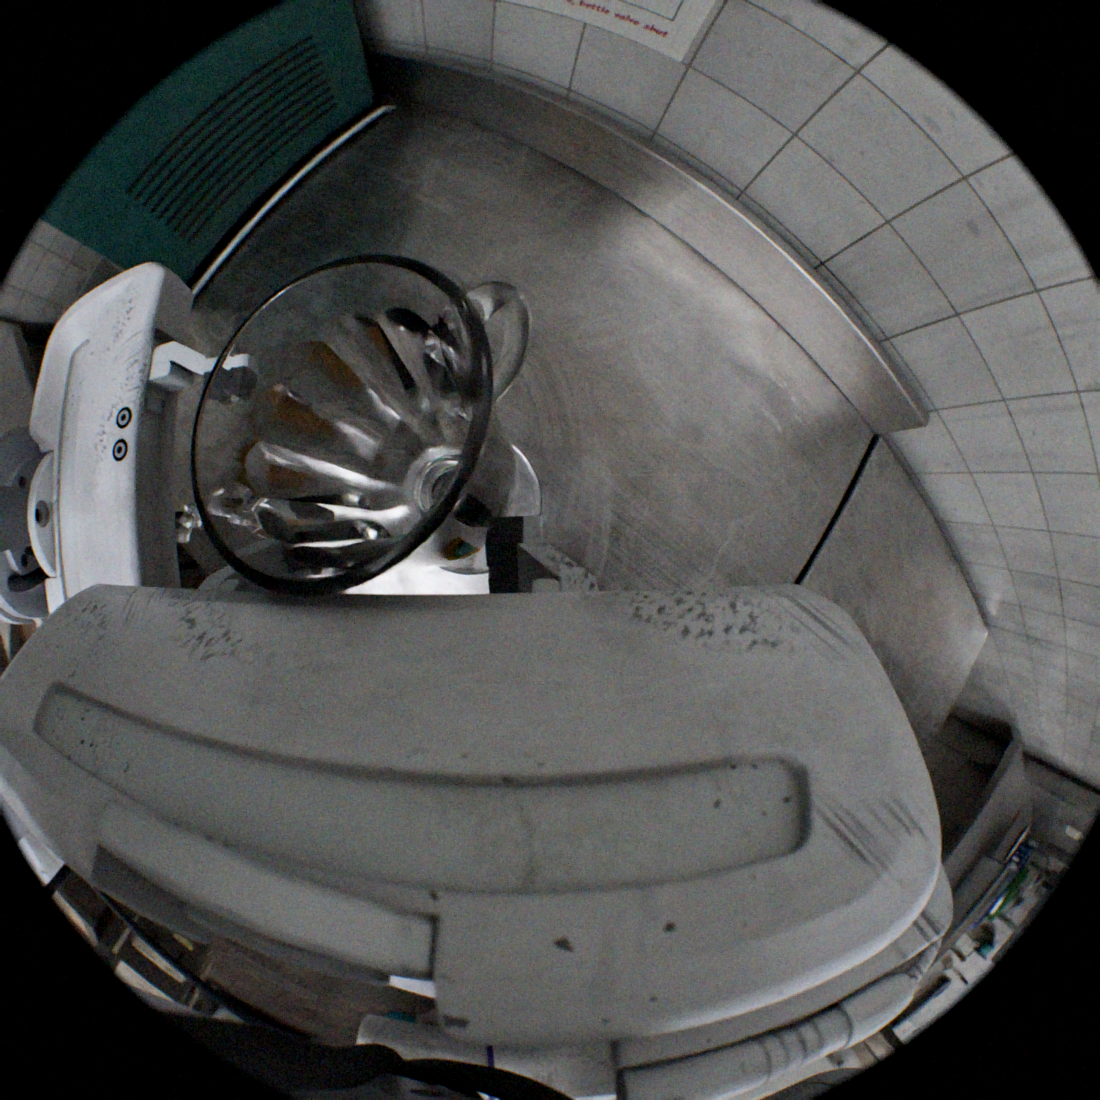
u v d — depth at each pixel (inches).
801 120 6.53
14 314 8.71
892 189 6.54
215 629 2.62
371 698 2.27
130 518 4.12
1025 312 5.54
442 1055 9.58
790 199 10.02
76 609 2.51
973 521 15.39
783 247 11.90
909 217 6.95
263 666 2.39
